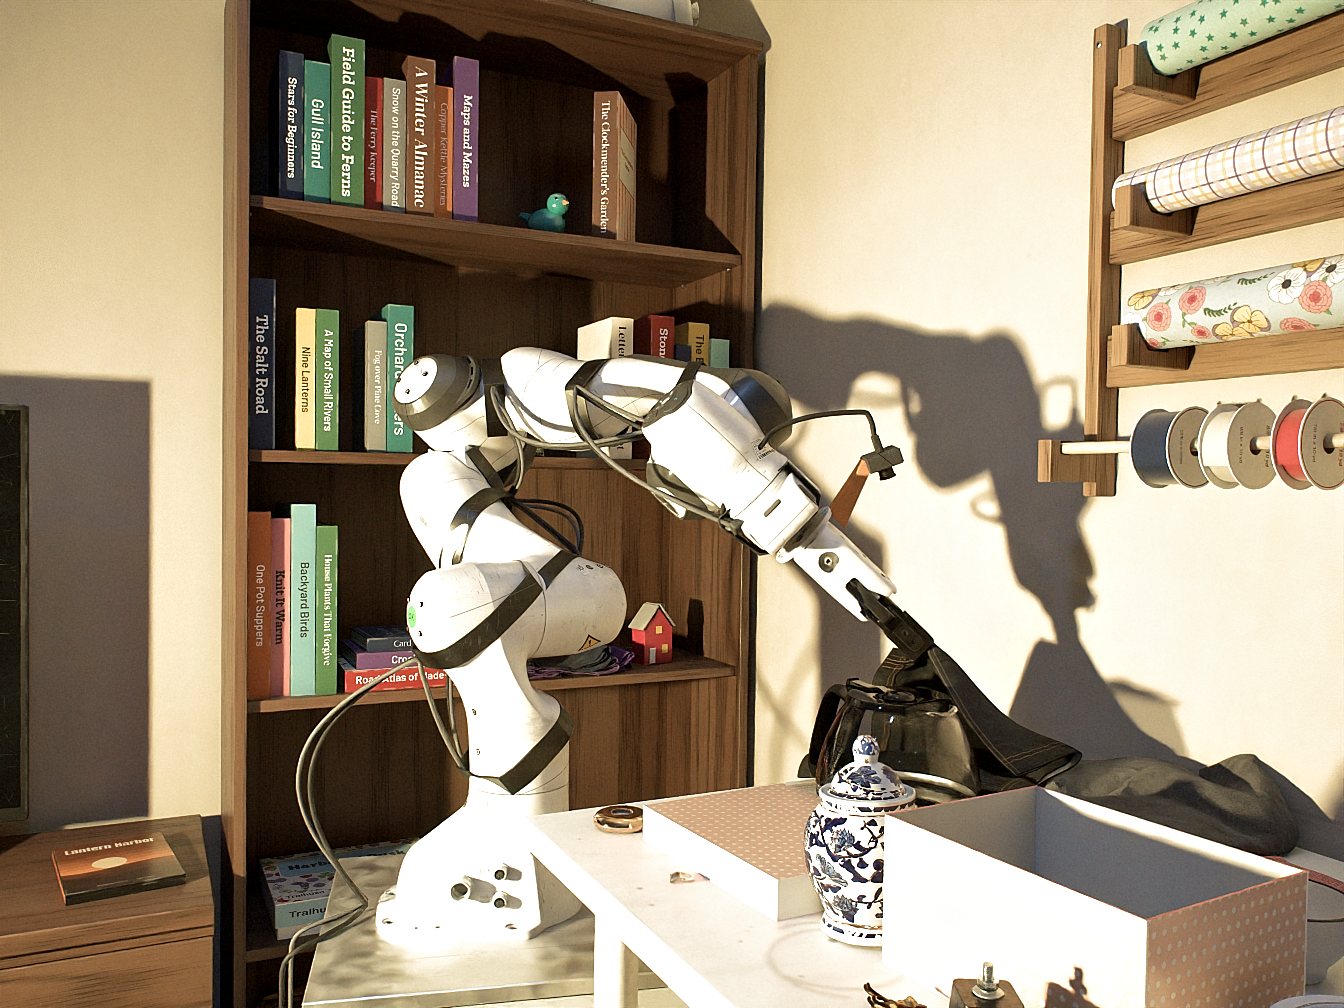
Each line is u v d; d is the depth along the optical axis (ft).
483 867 3.702
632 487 6.523
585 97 6.318
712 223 6.150
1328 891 2.342
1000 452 4.237
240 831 4.736
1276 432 2.835
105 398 5.309
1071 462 3.633
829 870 2.365
